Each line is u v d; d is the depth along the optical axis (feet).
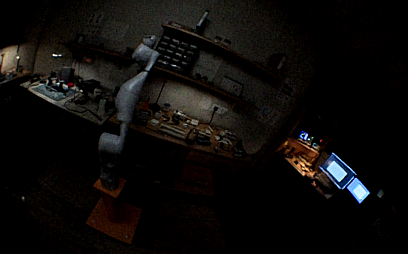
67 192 2.102
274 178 7.045
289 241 3.009
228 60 3.875
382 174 2.182
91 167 3.380
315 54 3.939
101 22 2.546
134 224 2.548
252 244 3.115
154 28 3.090
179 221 3.299
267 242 3.267
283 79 4.362
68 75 2.574
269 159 5.647
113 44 3.065
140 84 1.554
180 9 2.893
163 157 5.008
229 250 2.754
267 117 5.026
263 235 3.580
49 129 2.716
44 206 1.164
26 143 1.838
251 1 2.889
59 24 1.844
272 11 3.083
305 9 2.516
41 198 1.251
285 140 5.241
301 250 2.835
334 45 3.322
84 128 2.254
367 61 2.305
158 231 2.707
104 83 3.602
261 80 4.303
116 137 1.422
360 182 2.782
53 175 2.122
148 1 2.561
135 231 2.394
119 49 3.194
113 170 1.510
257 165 6.108
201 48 3.606
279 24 3.341
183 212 3.672
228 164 3.369
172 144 2.851
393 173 1.530
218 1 2.861
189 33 2.747
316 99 4.879
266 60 3.976
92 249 1.230
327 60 4.081
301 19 3.195
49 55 2.355
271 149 5.699
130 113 1.502
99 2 2.066
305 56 3.972
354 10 0.942
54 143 2.961
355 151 4.193
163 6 2.754
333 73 4.407
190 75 3.967
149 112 3.513
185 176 4.275
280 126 5.337
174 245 2.469
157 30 3.140
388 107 2.508
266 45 3.719
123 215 2.624
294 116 5.088
